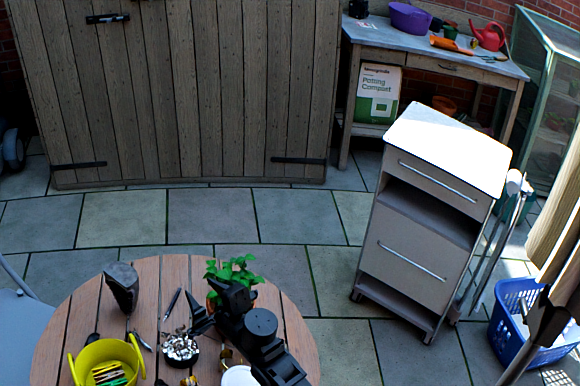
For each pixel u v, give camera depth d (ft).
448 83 8.119
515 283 6.158
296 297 7.467
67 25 6.501
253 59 6.794
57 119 8.039
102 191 9.237
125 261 8.212
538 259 2.373
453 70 6.415
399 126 5.029
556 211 2.068
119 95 7.596
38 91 7.557
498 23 6.425
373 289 6.926
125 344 4.179
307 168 8.480
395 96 7.741
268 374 3.109
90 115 7.956
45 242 8.680
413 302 6.734
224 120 7.855
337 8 5.745
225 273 3.913
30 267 8.413
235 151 8.374
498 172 4.521
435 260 5.619
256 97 7.393
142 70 7.166
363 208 8.343
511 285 6.182
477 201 4.578
